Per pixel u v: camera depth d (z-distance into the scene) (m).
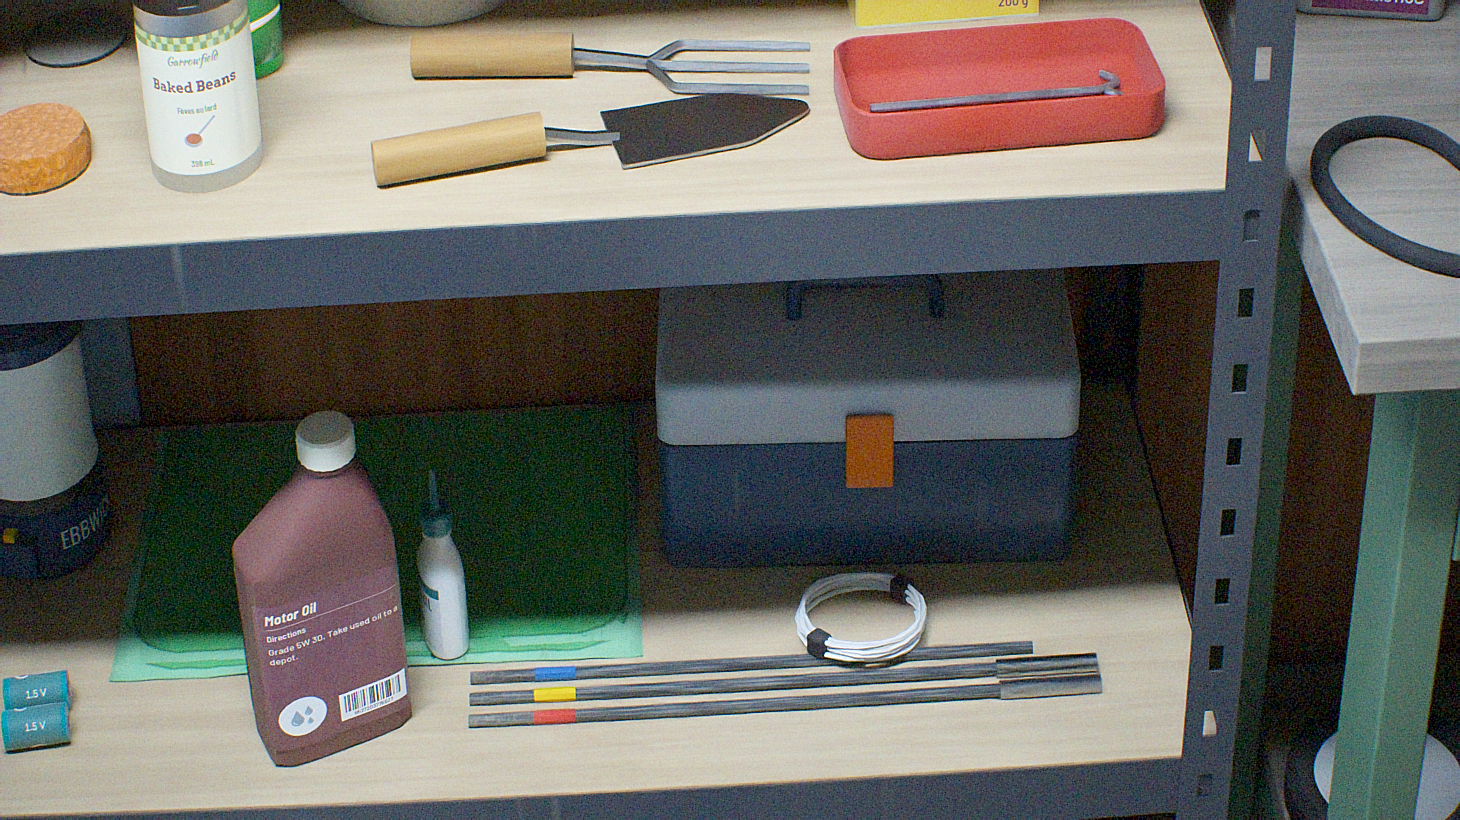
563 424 2.233
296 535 1.839
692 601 2.055
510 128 1.716
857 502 2.052
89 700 1.977
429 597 1.977
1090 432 2.211
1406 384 1.611
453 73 1.813
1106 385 2.263
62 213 1.700
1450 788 2.238
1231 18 1.913
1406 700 1.792
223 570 2.091
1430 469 1.703
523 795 1.894
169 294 1.685
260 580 1.839
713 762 1.915
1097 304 2.244
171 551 2.111
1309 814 2.217
